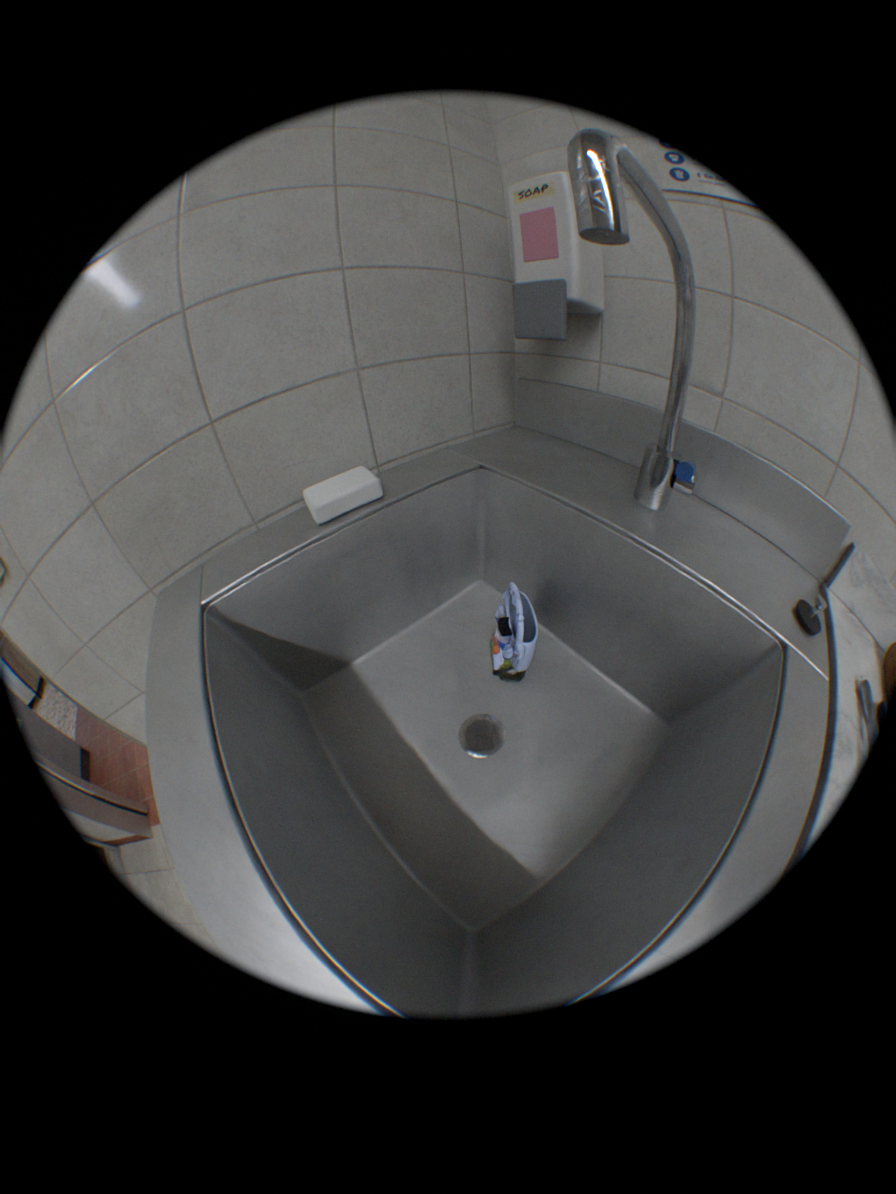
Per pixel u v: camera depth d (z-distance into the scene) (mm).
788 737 63
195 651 172
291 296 195
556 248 189
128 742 582
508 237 274
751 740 93
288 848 93
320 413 308
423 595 446
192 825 64
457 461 393
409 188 149
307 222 134
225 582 238
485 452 414
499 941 75
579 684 357
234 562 262
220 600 228
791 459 153
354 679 394
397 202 163
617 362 309
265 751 170
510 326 401
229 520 292
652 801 161
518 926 91
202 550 279
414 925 87
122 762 470
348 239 179
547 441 445
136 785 421
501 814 236
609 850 139
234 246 106
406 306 286
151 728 108
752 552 204
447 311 323
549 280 222
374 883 121
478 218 227
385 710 355
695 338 192
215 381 198
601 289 235
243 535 315
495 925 107
